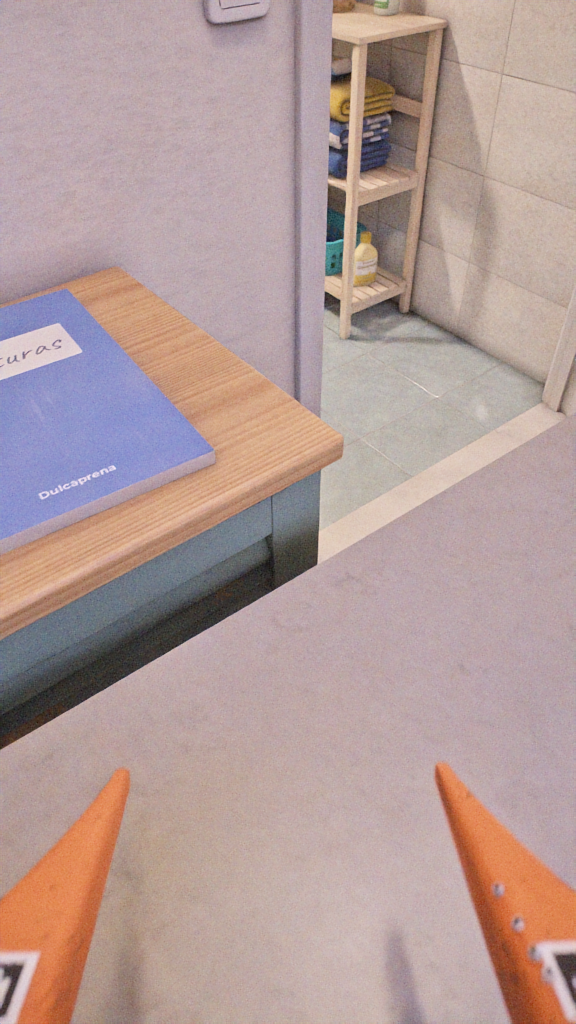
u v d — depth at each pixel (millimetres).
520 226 1877
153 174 800
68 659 563
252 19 765
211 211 875
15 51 647
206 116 799
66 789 316
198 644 370
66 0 648
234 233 915
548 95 1650
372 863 291
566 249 1796
